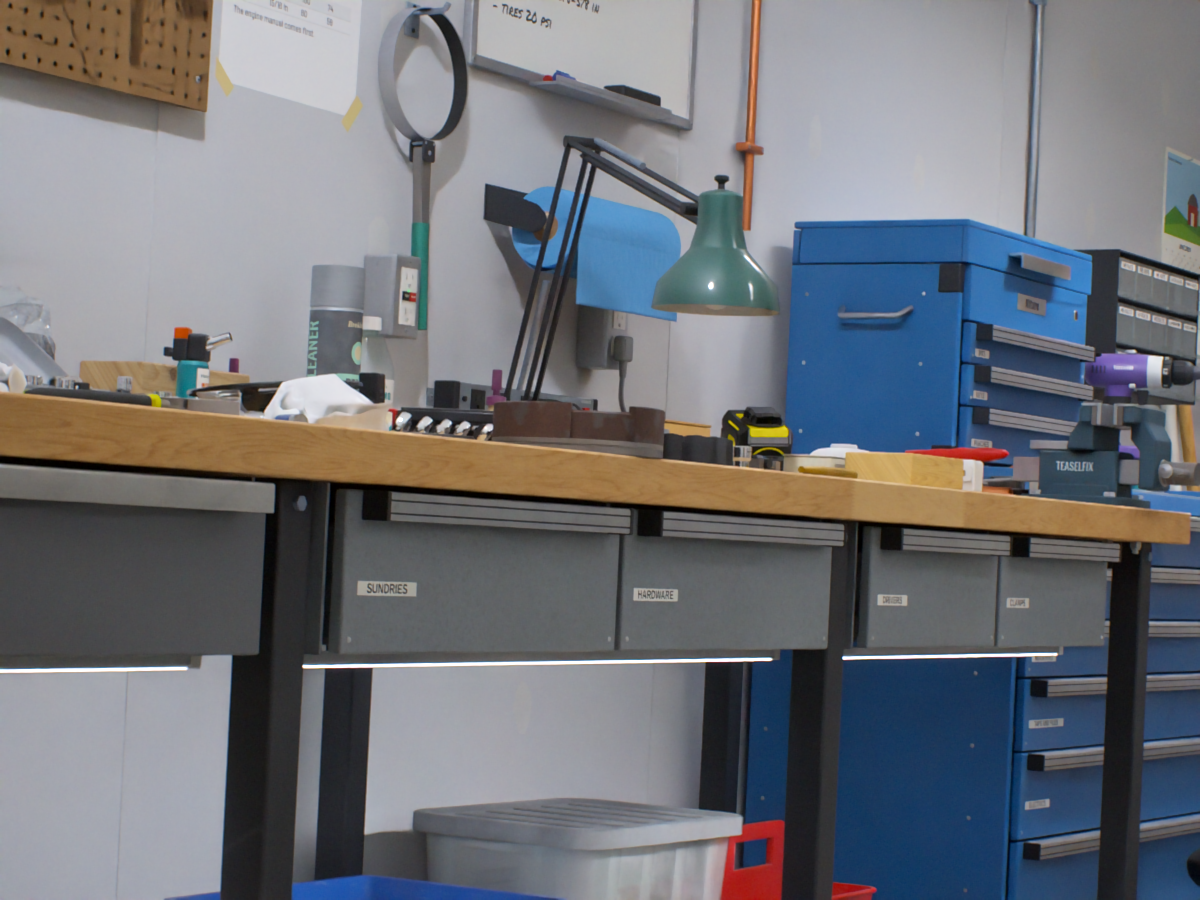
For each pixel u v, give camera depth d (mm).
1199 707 5119
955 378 4561
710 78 4542
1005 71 5521
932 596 3498
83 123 3302
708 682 4484
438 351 3922
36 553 2148
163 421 2222
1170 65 6284
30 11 3185
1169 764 4996
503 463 2630
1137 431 4034
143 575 2253
